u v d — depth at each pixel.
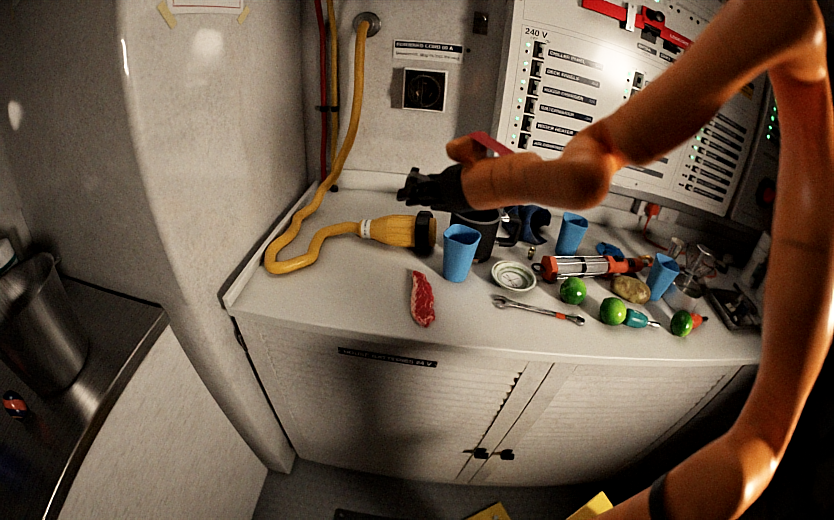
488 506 0.991
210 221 0.541
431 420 0.746
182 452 0.541
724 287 0.680
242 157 0.610
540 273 0.656
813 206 0.092
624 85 0.560
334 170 0.835
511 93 0.638
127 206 0.400
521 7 0.516
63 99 0.291
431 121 0.839
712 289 0.623
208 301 0.562
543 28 0.534
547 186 0.352
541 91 0.621
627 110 0.248
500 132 0.697
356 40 0.671
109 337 0.432
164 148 0.389
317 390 0.727
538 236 0.814
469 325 0.568
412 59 0.744
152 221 0.410
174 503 0.484
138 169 0.357
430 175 0.501
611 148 0.317
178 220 0.452
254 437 0.856
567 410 0.654
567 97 0.615
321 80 0.789
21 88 0.268
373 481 1.075
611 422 0.674
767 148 0.488
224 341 0.628
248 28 0.502
